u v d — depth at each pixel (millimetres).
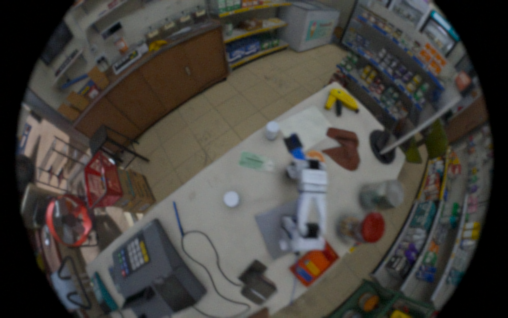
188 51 1242
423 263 634
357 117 672
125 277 338
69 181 1426
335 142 619
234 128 1696
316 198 287
